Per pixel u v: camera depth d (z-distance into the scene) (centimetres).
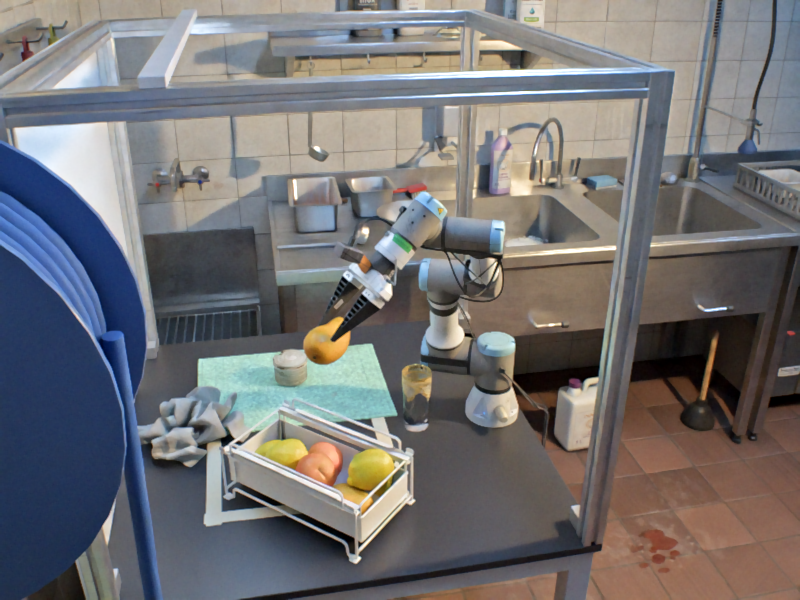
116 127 187.5
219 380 200.3
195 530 150.2
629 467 285.1
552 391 333.1
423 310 244.7
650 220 117.2
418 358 211.3
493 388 179.1
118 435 57.3
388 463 146.9
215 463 169.5
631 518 259.9
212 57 263.3
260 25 183.9
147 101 96.2
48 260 61.1
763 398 289.3
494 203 293.2
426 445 175.5
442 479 164.5
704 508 263.9
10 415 54.9
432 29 271.7
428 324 229.6
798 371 302.2
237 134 276.4
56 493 58.5
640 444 298.1
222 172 281.4
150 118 96.4
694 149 306.5
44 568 61.4
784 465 284.7
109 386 55.4
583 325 258.8
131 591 135.8
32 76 107.1
